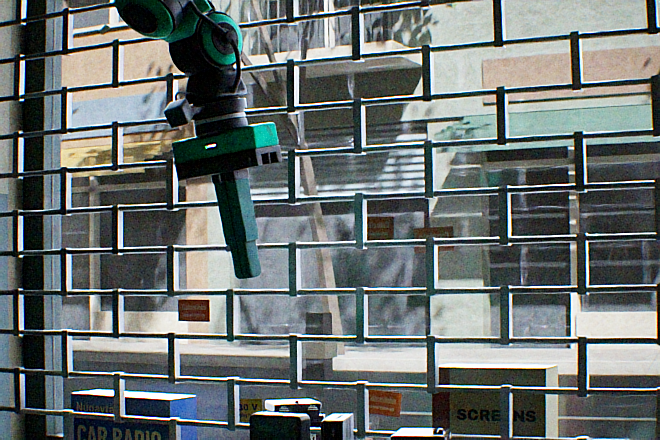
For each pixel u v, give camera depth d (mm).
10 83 2053
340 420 1367
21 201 2074
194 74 1408
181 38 1374
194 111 1355
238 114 1390
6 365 2025
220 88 1372
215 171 1396
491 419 1540
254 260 1414
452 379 1567
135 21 1346
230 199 1403
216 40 1366
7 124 2045
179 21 1346
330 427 1364
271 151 1378
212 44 1365
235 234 1408
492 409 1540
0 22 2030
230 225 1410
